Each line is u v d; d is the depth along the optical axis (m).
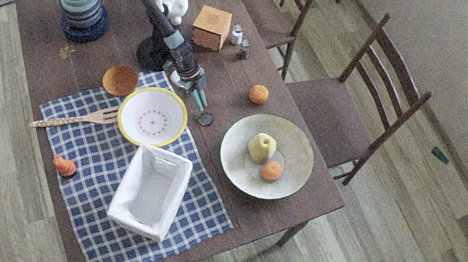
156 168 1.313
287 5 2.765
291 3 2.777
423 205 2.239
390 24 2.588
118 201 1.186
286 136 1.460
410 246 2.129
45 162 1.354
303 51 2.608
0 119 2.202
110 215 1.160
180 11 1.595
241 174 1.393
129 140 1.368
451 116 2.314
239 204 1.365
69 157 1.370
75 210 1.295
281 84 1.581
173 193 1.228
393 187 2.270
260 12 2.120
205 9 1.573
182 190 1.290
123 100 1.484
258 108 1.526
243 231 1.327
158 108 1.477
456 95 2.230
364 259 2.078
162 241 1.285
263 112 1.521
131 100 1.439
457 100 2.234
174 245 1.283
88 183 1.339
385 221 2.179
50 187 1.319
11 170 2.085
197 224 1.321
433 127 2.457
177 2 1.574
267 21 2.098
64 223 1.274
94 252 1.245
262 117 1.446
